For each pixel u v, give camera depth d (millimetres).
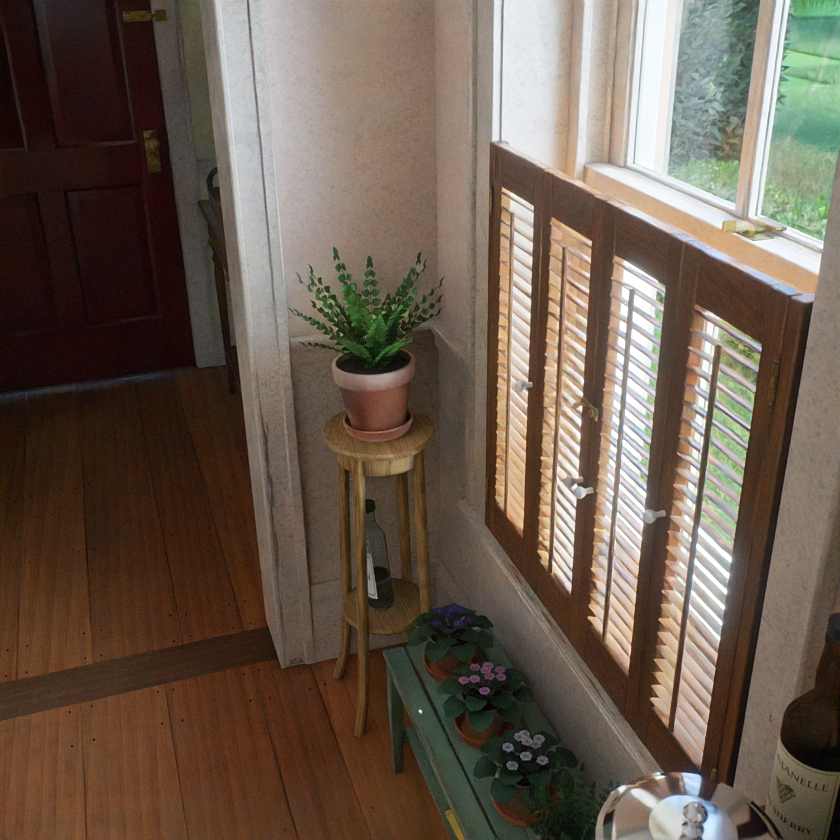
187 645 2689
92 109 3768
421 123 2123
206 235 4097
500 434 1993
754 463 1186
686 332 1282
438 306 2314
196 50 3791
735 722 1319
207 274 4139
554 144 1848
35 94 3683
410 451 2091
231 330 4287
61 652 2672
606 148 1839
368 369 2092
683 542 1382
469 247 1976
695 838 896
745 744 1316
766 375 1137
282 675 2577
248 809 2196
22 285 3957
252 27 1920
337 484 2434
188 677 2577
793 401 1111
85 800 2227
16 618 2805
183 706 2483
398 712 2193
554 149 1852
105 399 4052
